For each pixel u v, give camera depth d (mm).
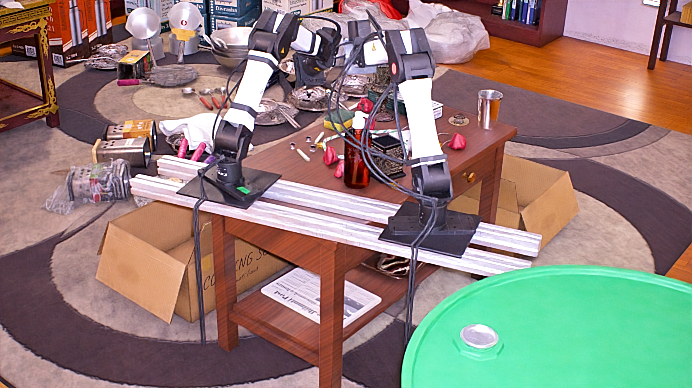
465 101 4314
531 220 2929
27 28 3628
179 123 3892
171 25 4722
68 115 4023
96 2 4663
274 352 2518
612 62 4944
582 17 5258
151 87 4367
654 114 4259
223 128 2119
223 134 2111
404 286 2558
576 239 3141
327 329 2193
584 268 1337
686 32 4895
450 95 4381
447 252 1907
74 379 2385
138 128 3661
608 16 5152
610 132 4022
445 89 4455
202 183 2094
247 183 2151
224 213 2114
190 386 2375
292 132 3918
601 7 5159
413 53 1972
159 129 3908
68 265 2894
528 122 4099
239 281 2748
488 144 2536
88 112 4061
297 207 2166
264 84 2167
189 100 4226
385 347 2554
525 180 3295
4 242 3011
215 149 2138
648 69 4856
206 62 4721
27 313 2648
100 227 3123
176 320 2641
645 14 5007
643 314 1247
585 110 4256
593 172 3639
